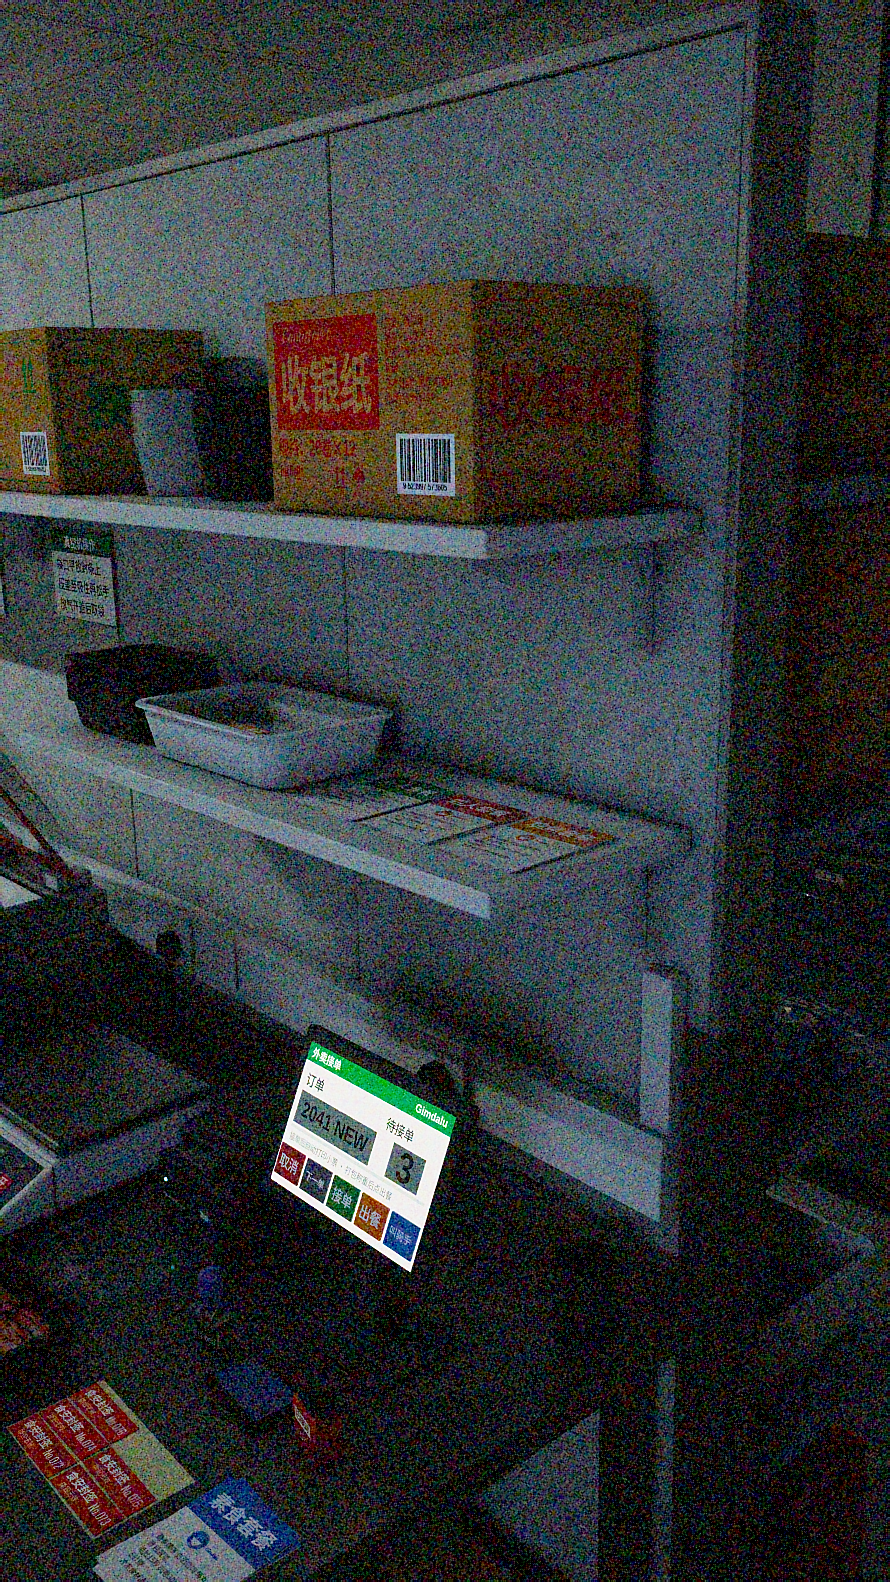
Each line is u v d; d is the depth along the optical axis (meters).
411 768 1.676
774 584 1.366
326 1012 1.923
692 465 1.338
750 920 1.447
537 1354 1.491
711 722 1.379
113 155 6.018
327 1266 1.649
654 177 1.309
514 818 1.459
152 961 2.372
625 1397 1.549
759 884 1.446
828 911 3.186
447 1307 1.570
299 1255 1.671
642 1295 1.576
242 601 1.960
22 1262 1.593
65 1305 1.521
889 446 1.658
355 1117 1.458
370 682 1.777
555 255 1.416
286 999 1.995
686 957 1.463
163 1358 1.496
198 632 2.063
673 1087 1.483
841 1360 1.928
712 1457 1.585
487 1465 1.354
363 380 1.276
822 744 1.646
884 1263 3.080
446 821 1.447
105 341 1.743
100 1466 1.343
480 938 1.709
